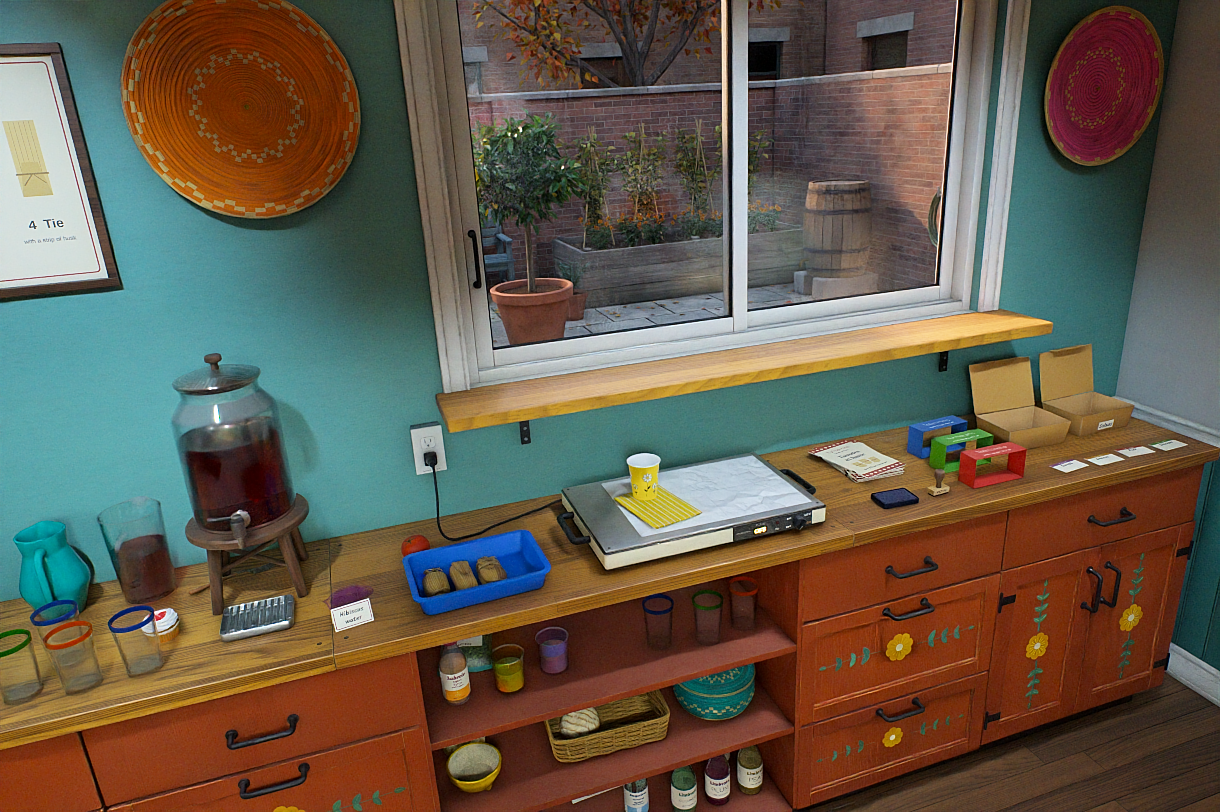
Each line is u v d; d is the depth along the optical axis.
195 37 1.596
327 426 1.925
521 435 2.066
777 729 2.043
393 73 1.744
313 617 1.683
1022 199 2.370
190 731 1.535
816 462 2.267
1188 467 2.226
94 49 1.566
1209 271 2.375
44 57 1.543
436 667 1.959
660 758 1.972
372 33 1.708
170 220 1.693
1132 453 2.211
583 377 2.039
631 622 2.088
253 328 1.808
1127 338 2.658
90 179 1.614
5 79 1.535
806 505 1.906
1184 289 2.453
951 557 2.039
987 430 2.320
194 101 1.635
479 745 1.964
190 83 1.624
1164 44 2.366
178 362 1.780
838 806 2.258
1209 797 2.222
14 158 1.576
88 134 1.604
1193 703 2.558
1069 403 2.464
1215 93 2.282
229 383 1.597
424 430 1.962
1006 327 2.262
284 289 1.804
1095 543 2.198
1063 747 2.416
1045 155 2.349
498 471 2.100
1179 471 2.219
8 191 1.588
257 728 1.577
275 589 1.793
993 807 2.228
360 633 1.622
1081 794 2.253
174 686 1.497
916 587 2.032
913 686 2.138
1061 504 2.109
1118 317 2.632
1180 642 2.637
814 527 1.925
